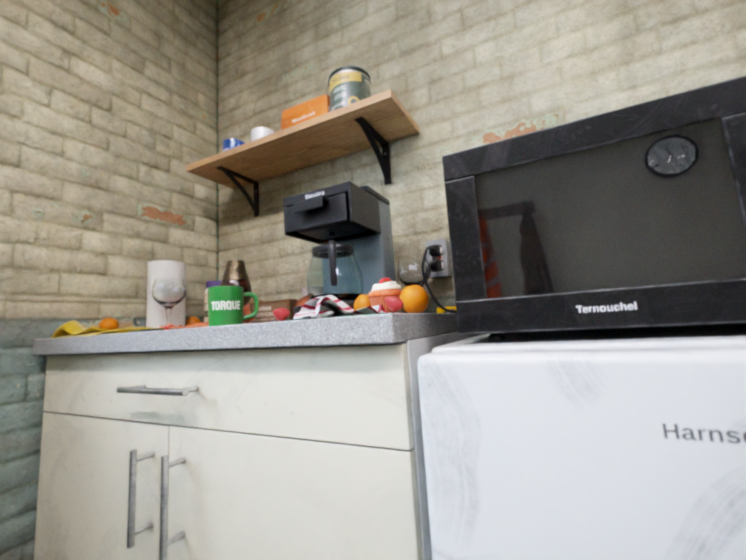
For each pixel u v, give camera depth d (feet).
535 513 1.201
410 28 3.923
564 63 3.177
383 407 1.671
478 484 1.289
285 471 1.881
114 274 3.757
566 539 1.155
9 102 3.167
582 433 1.164
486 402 1.305
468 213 1.748
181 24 4.868
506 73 3.402
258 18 5.046
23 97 3.266
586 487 1.145
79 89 3.670
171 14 4.748
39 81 3.388
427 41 3.813
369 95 3.648
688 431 1.048
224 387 2.137
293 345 1.819
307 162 4.226
